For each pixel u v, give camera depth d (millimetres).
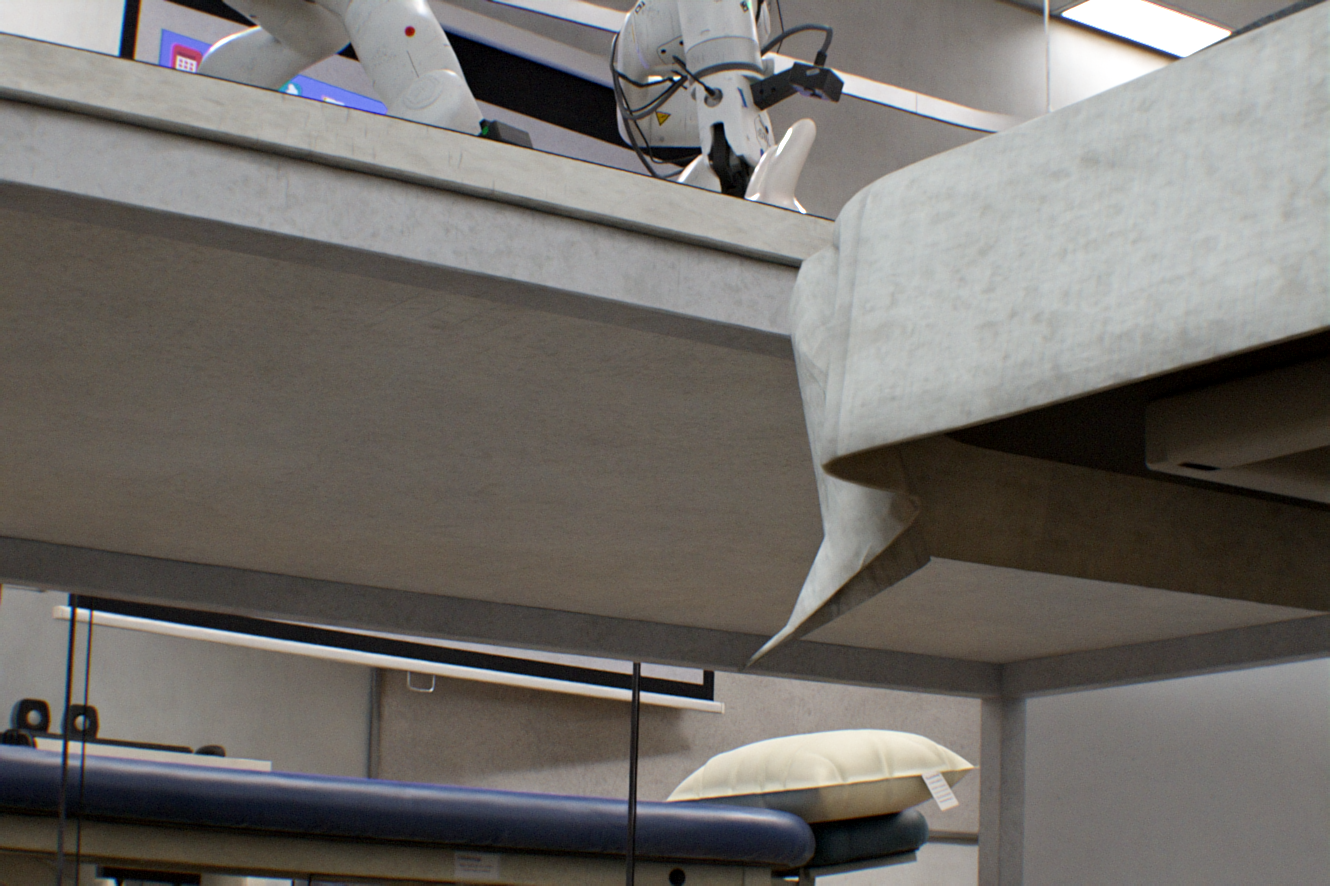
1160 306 704
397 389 1689
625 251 1306
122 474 2019
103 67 1141
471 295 1292
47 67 1124
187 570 2454
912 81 7660
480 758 6415
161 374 1664
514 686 6507
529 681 6259
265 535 2287
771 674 2862
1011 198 790
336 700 6231
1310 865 3067
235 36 2459
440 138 1241
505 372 1632
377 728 6259
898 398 805
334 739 6209
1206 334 682
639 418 1755
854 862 4092
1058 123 781
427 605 2603
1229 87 708
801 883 4078
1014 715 3036
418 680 6354
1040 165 782
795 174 2066
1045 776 3172
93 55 1139
